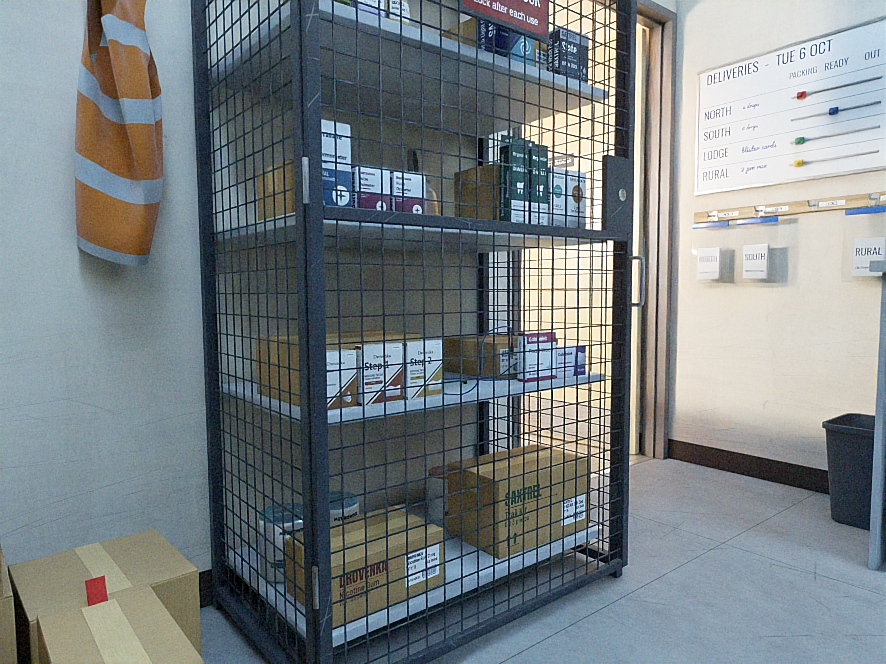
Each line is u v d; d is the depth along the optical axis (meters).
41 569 1.193
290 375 1.299
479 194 1.646
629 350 1.706
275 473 1.729
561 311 3.324
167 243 1.515
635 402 3.033
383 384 1.303
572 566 1.843
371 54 1.359
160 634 0.873
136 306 1.479
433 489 1.795
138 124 1.299
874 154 2.268
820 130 2.404
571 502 1.733
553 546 1.658
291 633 1.494
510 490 1.587
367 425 1.913
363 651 1.417
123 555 1.253
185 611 1.175
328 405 1.221
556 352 1.658
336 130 1.200
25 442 1.353
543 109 1.783
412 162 1.639
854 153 2.318
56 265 1.371
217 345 1.572
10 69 1.300
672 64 2.846
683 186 2.880
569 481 1.724
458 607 1.610
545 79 1.535
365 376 1.274
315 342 1.097
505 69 1.458
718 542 2.009
